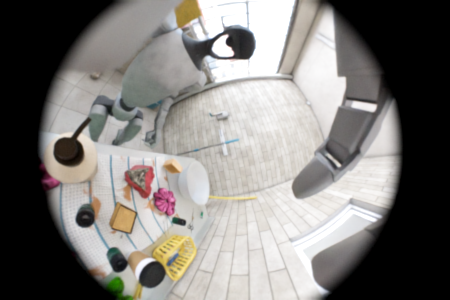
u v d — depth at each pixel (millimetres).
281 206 438
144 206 166
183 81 207
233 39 104
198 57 155
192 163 433
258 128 1042
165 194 253
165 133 1366
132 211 103
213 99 1249
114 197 87
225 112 1106
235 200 835
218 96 1240
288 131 941
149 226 142
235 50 137
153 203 205
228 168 1053
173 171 330
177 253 153
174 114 1386
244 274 77
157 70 123
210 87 1264
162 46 74
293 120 936
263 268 81
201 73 231
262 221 368
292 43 348
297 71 742
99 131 144
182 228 271
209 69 999
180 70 161
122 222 64
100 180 65
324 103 547
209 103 1252
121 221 64
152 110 1111
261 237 242
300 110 916
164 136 1362
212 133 1163
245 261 132
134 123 306
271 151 967
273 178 912
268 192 780
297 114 926
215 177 1070
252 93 1128
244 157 1032
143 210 155
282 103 1003
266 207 513
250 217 455
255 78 1123
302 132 881
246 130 1072
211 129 1174
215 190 1045
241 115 1114
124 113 207
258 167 977
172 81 183
